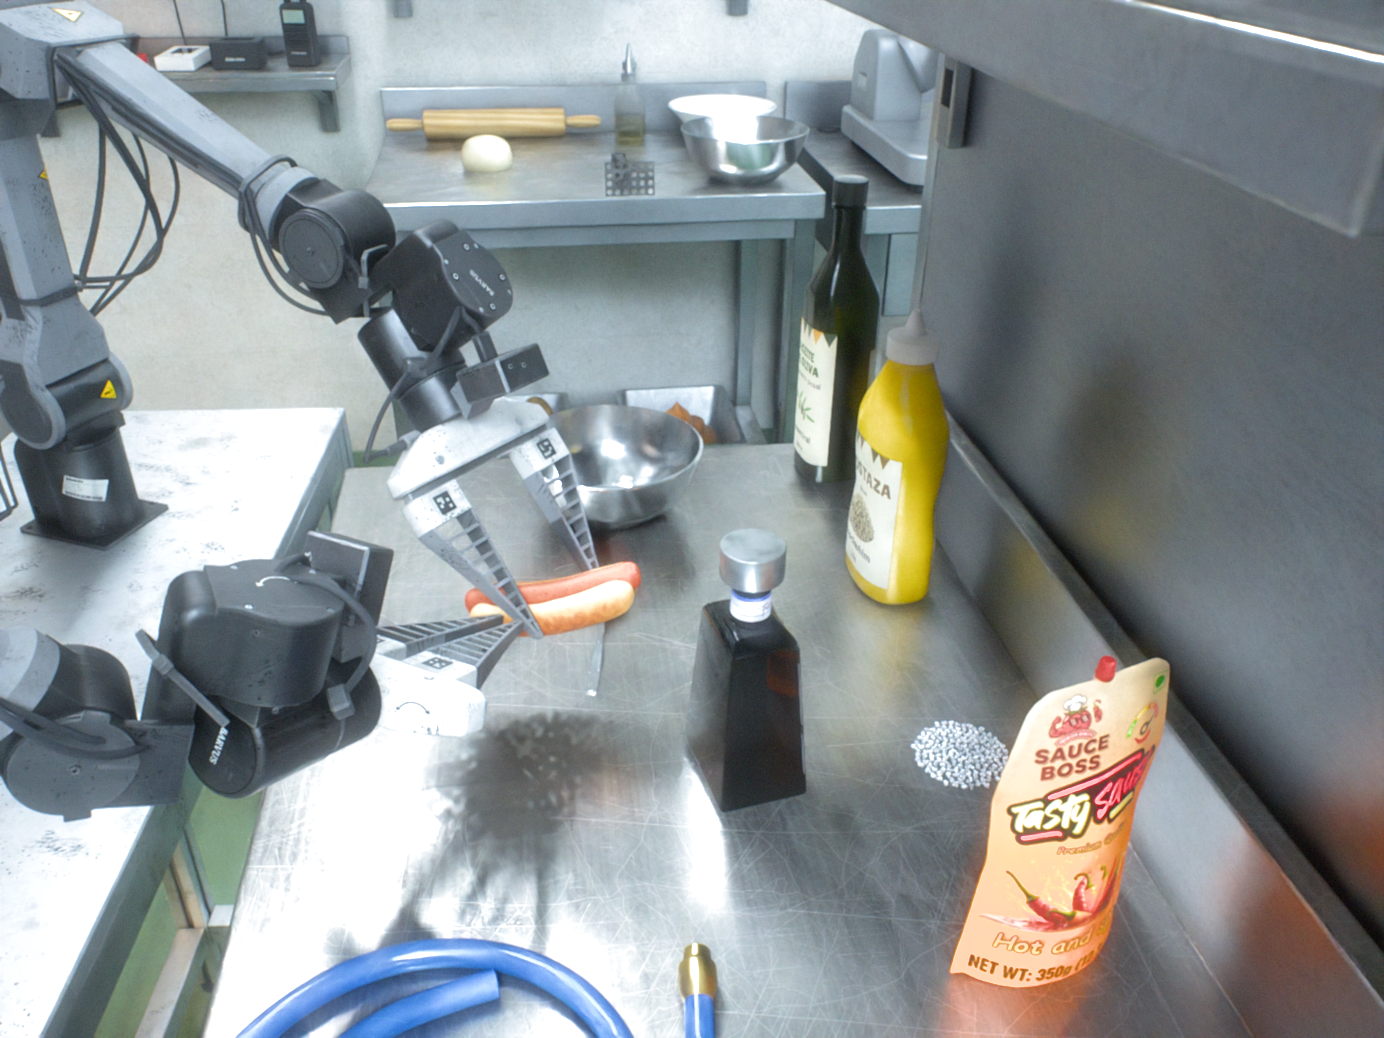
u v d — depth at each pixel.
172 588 0.506
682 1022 0.597
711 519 1.051
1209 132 0.228
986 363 0.951
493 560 0.760
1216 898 0.618
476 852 0.697
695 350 2.854
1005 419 0.920
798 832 0.714
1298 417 0.565
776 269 2.776
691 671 0.854
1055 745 0.544
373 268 0.737
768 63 2.530
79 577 0.921
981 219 0.942
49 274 0.874
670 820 0.722
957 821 0.723
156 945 1.682
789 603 0.934
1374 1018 0.502
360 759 0.768
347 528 1.031
